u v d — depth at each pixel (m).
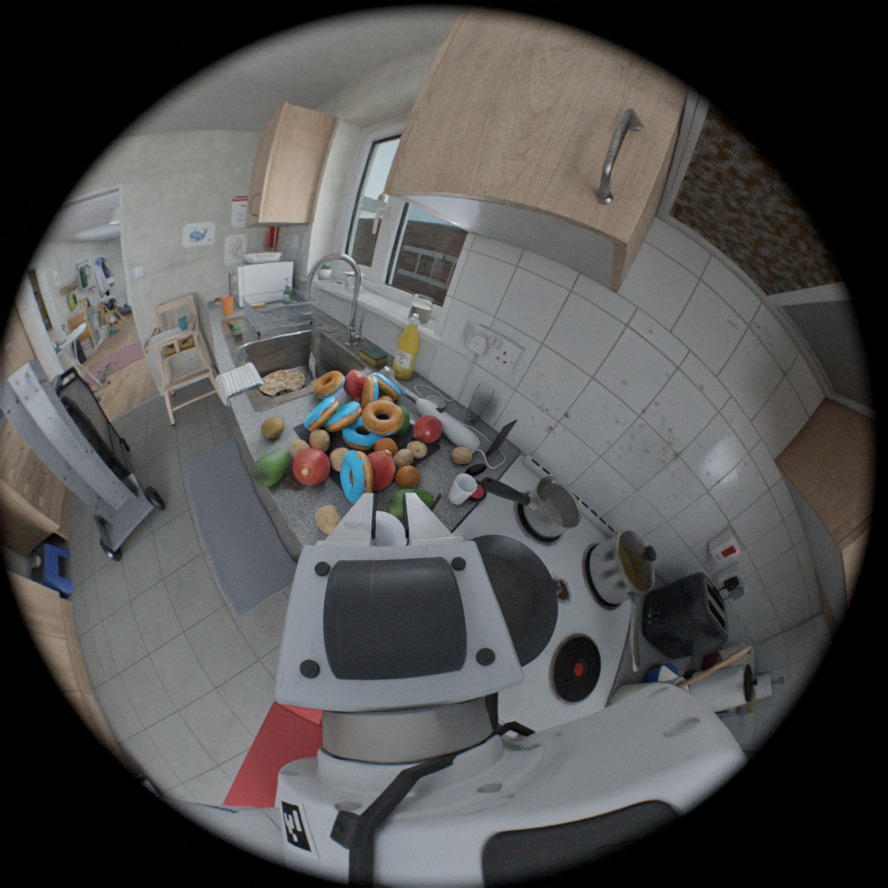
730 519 0.270
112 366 1.067
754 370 0.157
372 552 0.084
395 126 0.374
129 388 1.086
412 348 0.672
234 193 0.655
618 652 0.294
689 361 0.278
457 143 0.139
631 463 0.461
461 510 0.468
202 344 1.283
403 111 0.290
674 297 0.244
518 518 0.494
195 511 0.893
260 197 0.497
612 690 0.225
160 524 0.726
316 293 1.027
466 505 0.480
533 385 0.566
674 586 0.327
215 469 1.119
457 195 0.202
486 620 0.064
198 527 0.850
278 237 1.077
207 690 0.339
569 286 0.391
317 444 0.429
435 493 0.479
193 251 0.768
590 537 0.519
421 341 0.742
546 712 0.205
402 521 0.413
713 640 0.159
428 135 0.143
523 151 0.114
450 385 0.748
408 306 0.884
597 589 0.390
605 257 0.193
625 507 0.508
